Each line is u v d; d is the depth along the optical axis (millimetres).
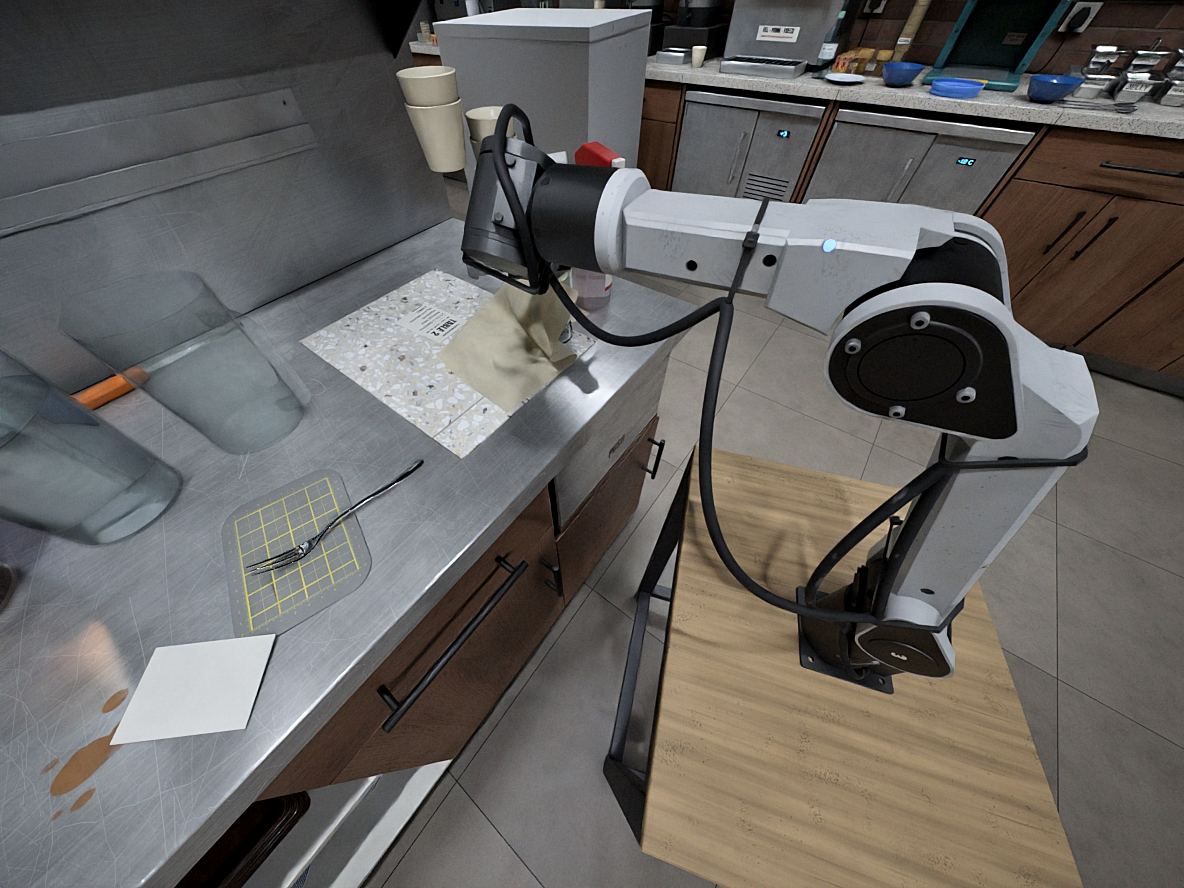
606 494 876
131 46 477
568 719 1040
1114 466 1496
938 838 330
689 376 1867
